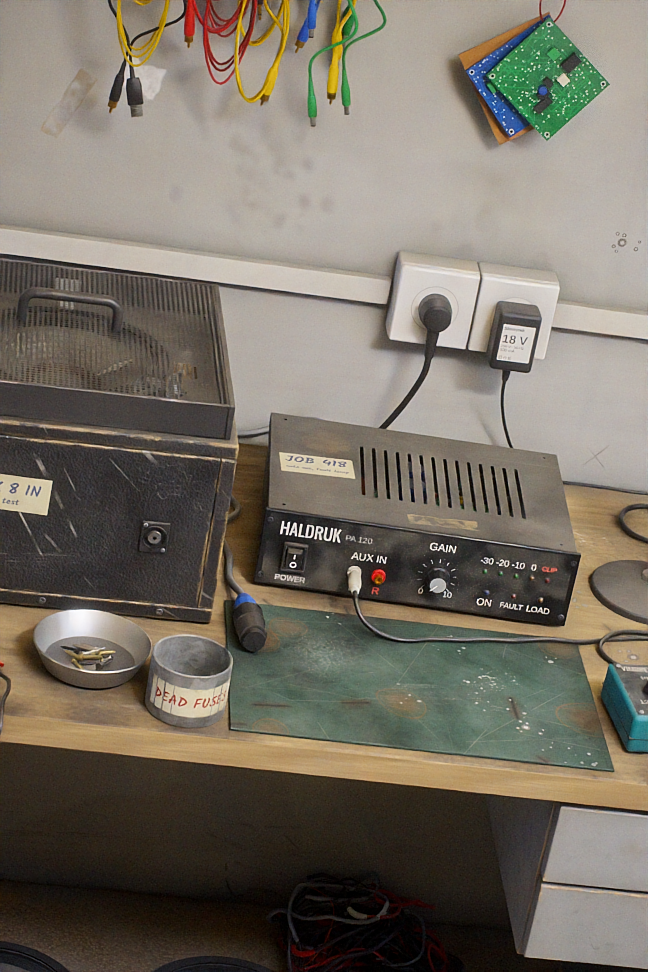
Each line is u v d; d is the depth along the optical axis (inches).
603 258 100.81
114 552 87.25
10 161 97.29
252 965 103.52
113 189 98.10
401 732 84.59
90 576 87.60
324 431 97.93
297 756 83.12
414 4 95.39
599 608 95.51
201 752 82.80
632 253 100.79
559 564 91.97
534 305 99.42
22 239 98.12
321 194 98.75
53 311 90.29
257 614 88.08
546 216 99.80
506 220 99.77
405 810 112.82
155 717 83.00
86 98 96.30
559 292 101.38
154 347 88.90
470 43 96.26
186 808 112.01
